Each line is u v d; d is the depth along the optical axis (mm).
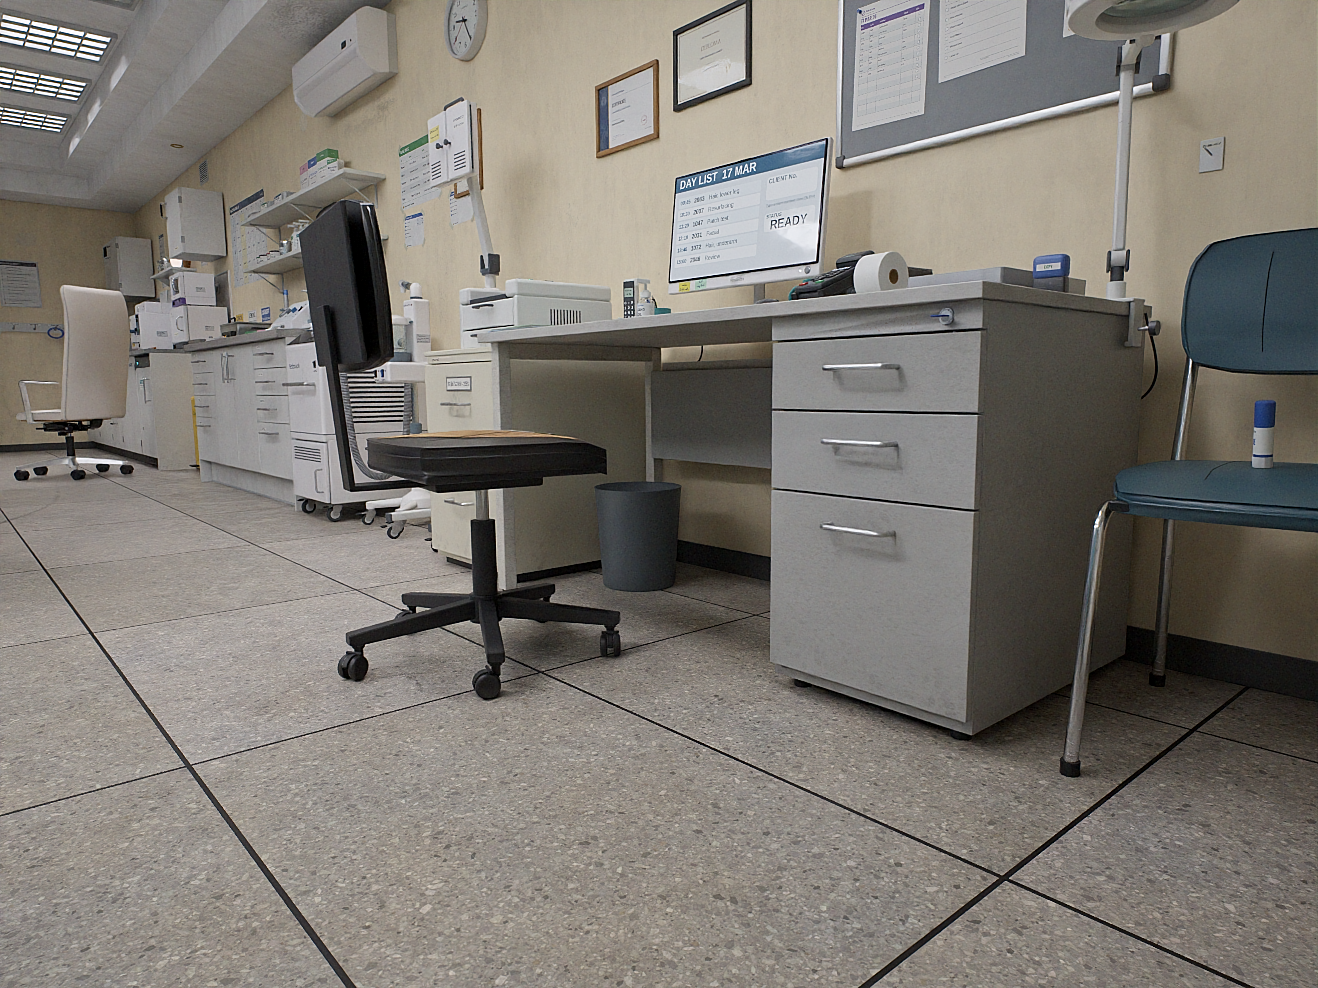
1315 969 854
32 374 8541
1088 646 1265
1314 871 1025
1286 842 1090
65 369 5585
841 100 2221
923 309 1348
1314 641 1570
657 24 2738
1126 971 853
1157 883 1003
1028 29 1849
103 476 5948
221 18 4666
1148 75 1682
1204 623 1704
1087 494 1580
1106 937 906
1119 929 920
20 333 8449
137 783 1281
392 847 1096
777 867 1044
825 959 875
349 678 1740
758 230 2232
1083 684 1268
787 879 1018
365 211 1496
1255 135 1569
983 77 1934
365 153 4496
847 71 2204
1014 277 1565
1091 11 1143
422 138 4002
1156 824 1138
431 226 4014
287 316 4349
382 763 1343
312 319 1797
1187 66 1641
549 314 2616
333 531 3553
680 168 2717
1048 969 857
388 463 1704
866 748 1384
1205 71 1619
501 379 2366
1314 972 849
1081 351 1508
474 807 1199
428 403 2807
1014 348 1347
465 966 869
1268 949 885
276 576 2701
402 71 4097
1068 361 1478
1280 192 1549
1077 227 1820
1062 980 841
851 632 1511
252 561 2942
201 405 5339
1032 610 1473
